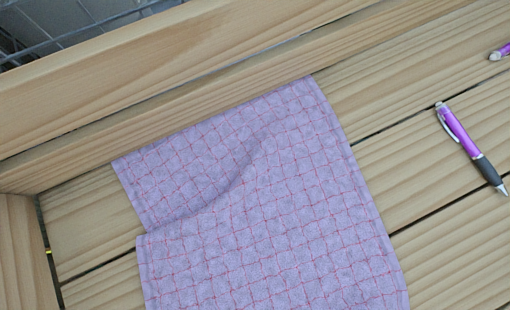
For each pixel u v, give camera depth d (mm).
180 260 298
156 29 178
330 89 368
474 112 356
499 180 318
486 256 308
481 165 326
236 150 341
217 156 340
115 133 268
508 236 313
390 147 344
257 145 328
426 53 381
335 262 304
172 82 235
